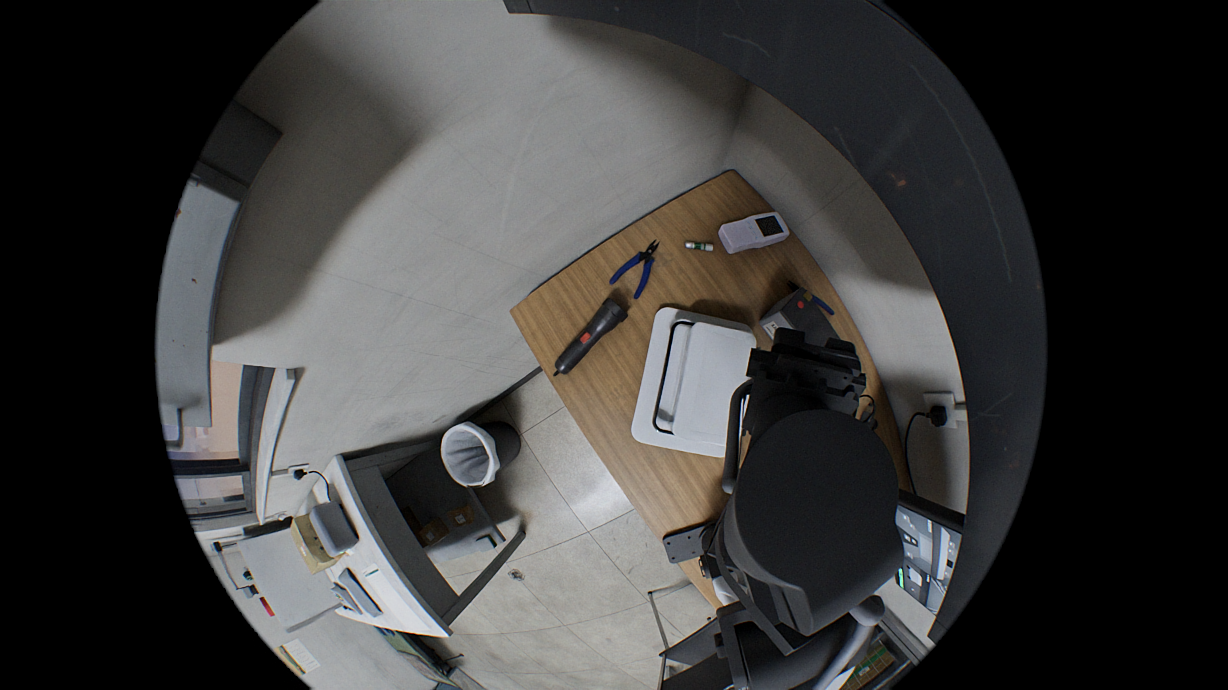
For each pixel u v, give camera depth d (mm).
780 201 428
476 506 1048
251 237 80
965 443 135
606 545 1121
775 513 55
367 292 272
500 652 1090
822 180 296
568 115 237
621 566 1094
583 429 470
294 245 137
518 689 995
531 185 313
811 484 55
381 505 614
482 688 994
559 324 498
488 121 194
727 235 440
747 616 70
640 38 160
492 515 1224
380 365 417
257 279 112
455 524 981
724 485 123
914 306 234
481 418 1289
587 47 156
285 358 210
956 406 164
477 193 272
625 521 1125
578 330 491
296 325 200
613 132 294
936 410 210
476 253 366
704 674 371
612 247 499
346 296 247
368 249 225
